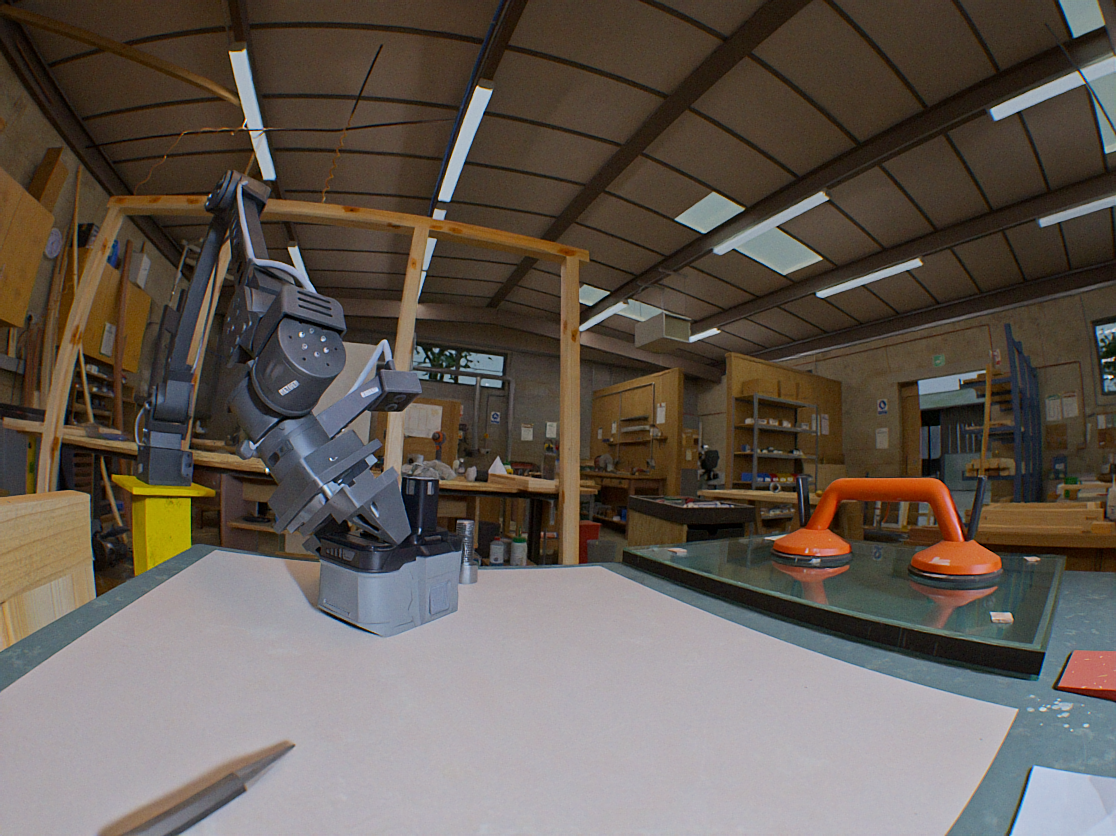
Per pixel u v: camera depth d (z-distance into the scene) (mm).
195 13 1286
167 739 97
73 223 1945
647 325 5259
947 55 1399
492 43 2158
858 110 2240
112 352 2712
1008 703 112
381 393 385
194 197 1479
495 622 327
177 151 2477
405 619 287
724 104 2644
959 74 1477
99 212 2276
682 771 139
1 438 920
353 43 1993
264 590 307
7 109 729
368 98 2550
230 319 318
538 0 1840
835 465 5774
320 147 3026
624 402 7520
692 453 6326
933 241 3217
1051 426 2853
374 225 1855
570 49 2264
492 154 3470
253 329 283
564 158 3565
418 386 412
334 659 219
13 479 985
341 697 178
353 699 179
